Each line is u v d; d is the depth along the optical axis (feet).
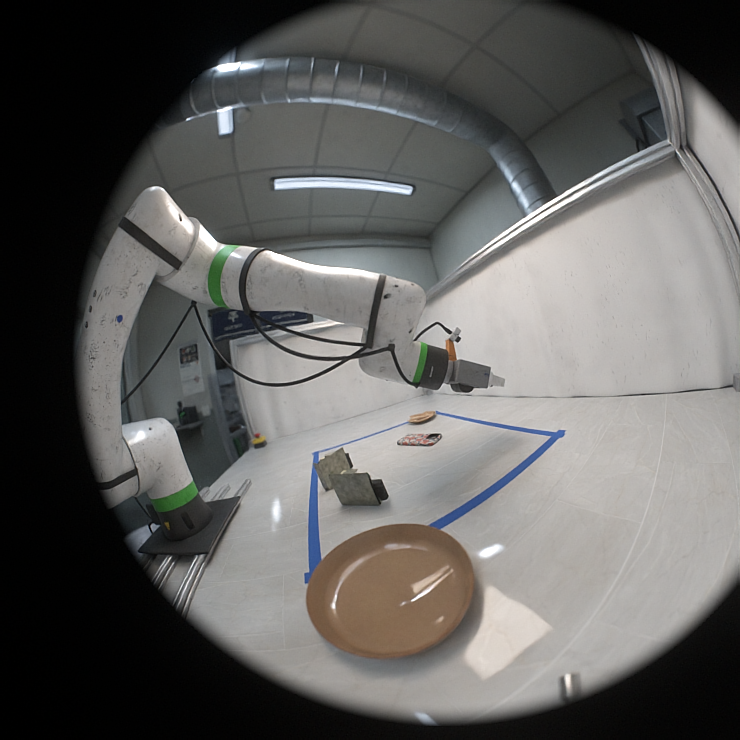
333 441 2.711
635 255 1.328
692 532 0.239
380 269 7.076
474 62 1.438
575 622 0.210
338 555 0.605
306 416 3.709
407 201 5.780
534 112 2.681
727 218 0.423
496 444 1.689
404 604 0.407
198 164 1.207
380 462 1.812
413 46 0.998
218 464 3.348
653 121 0.874
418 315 1.216
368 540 0.727
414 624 0.318
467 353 3.713
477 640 0.245
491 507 0.938
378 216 6.140
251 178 2.541
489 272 2.908
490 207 5.420
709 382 0.915
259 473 1.675
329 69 0.859
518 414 2.247
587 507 0.690
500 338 3.021
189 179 1.311
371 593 0.452
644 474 0.682
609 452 1.007
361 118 2.419
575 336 2.080
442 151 3.954
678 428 0.814
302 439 3.036
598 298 1.763
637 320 1.473
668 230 0.986
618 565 0.336
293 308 1.004
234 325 4.331
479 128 2.631
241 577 0.340
